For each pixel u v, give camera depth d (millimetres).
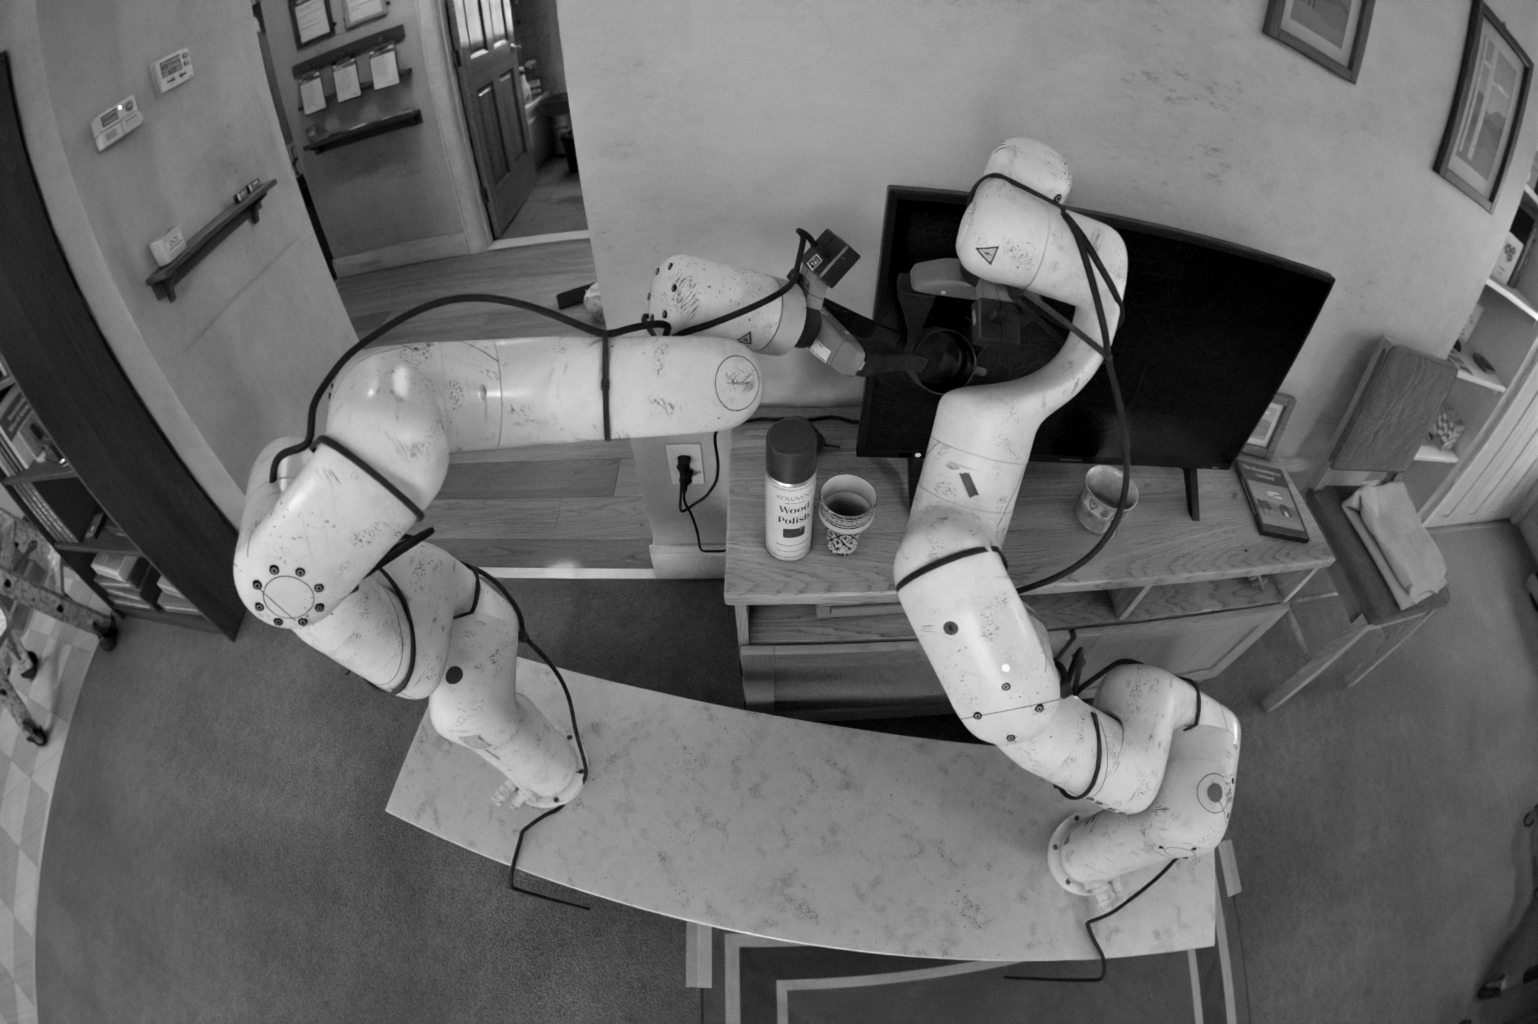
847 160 783
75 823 783
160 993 582
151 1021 505
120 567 1131
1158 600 1024
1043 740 496
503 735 573
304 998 748
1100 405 854
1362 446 1001
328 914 902
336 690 1272
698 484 1293
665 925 999
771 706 1147
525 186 3209
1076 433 900
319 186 2343
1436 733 1078
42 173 439
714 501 1336
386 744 1198
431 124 2236
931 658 448
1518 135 403
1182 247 640
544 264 2656
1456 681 1176
